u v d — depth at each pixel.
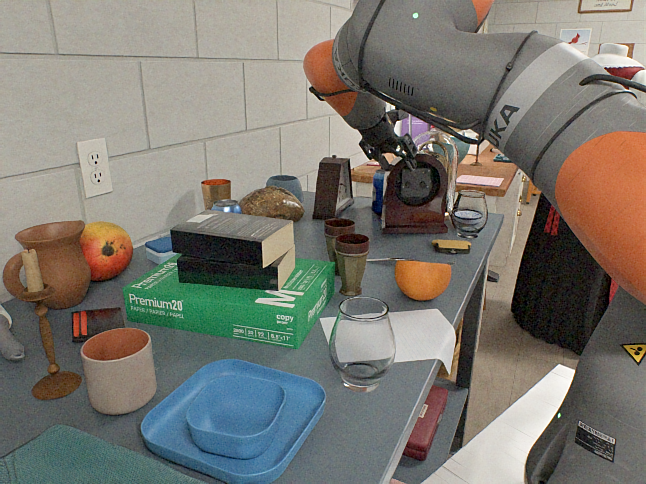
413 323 0.816
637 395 0.524
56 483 0.459
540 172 0.541
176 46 1.184
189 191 1.306
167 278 0.837
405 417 0.598
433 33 0.582
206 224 0.818
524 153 0.555
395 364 0.705
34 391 0.636
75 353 0.729
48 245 0.796
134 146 1.113
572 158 0.500
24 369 0.690
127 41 1.052
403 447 0.580
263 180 1.632
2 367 0.695
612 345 0.570
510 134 0.560
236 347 0.746
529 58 0.536
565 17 4.937
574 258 2.105
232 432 0.560
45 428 0.578
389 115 1.180
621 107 0.487
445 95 0.591
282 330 0.737
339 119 2.114
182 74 1.217
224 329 0.769
